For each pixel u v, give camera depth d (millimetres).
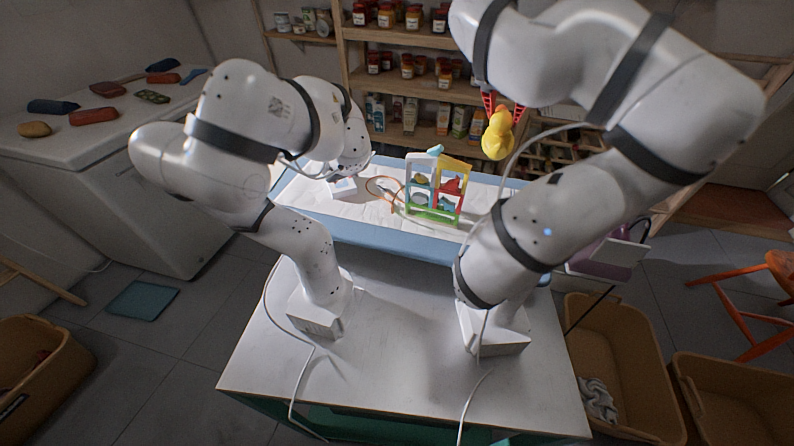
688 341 1457
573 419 521
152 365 1309
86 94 1359
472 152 1757
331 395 537
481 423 513
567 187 241
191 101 1376
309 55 1918
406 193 666
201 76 1562
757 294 1665
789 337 1229
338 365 575
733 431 1185
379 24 1429
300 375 556
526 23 252
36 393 1090
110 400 1209
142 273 1652
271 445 1118
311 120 346
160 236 1368
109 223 1274
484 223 717
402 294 692
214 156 270
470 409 528
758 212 2181
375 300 679
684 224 2065
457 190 616
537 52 247
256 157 294
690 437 1041
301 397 534
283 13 1649
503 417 520
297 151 379
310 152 390
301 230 457
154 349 1359
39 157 1011
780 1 1219
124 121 1184
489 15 265
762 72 1393
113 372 1285
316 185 806
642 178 248
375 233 686
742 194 2334
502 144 518
